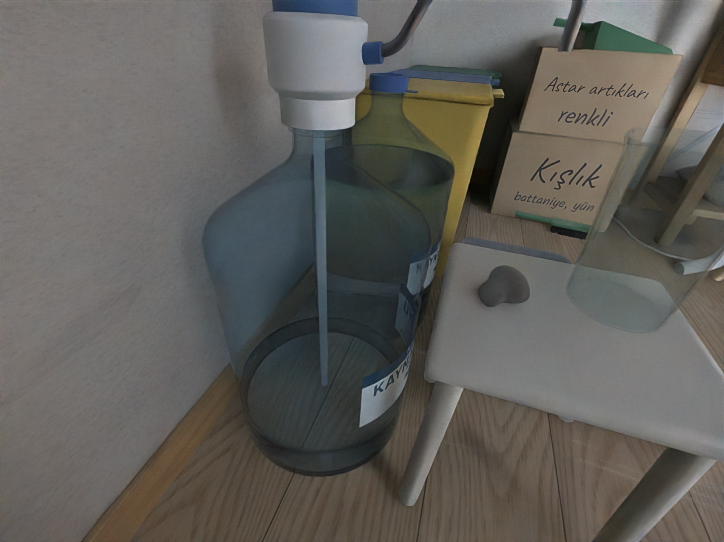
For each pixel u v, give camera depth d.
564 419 0.586
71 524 0.363
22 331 0.281
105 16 0.290
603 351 0.331
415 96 0.704
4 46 0.234
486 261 0.457
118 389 0.383
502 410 0.614
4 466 0.289
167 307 0.427
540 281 0.425
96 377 0.354
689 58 1.165
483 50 1.329
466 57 1.358
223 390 0.568
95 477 0.379
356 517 0.468
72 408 0.336
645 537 0.464
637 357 0.327
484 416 0.603
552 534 0.462
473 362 0.313
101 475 0.386
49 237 0.285
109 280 0.345
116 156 0.324
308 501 0.481
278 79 0.295
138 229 0.364
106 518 0.395
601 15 1.176
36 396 0.302
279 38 0.276
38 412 0.306
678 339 0.350
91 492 0.378
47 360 0.304
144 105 0.340
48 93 0.263
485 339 0.337
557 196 1.210
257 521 0.459
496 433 0.578
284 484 0.498
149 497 0.452
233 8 0.425
